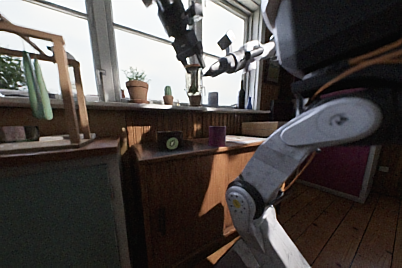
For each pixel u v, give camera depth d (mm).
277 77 1396
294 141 290
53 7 607
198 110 829
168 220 505
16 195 281
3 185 270
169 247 525
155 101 896
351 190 1258
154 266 502
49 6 601
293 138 291
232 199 439
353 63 223
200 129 993
